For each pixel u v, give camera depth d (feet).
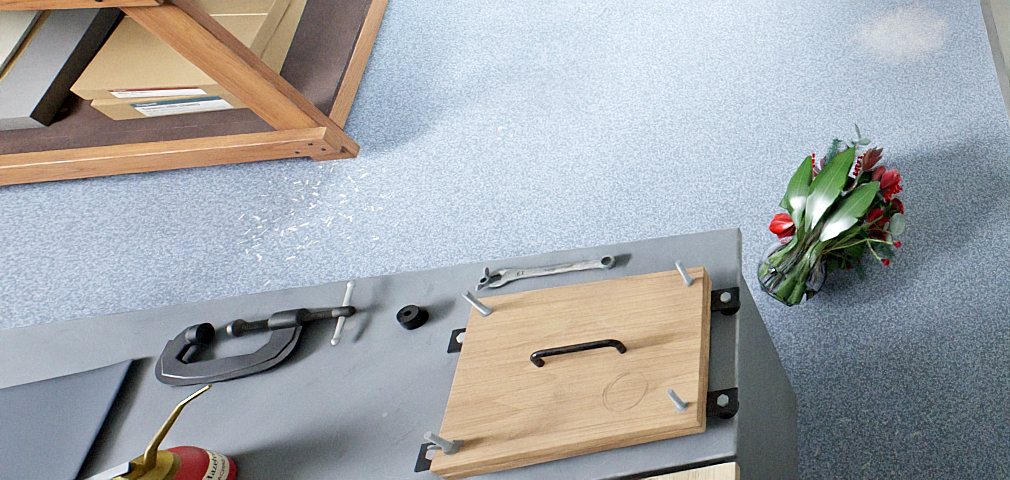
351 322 3.911
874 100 7.883
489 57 8.177
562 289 3.741
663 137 7.612
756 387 4.539
